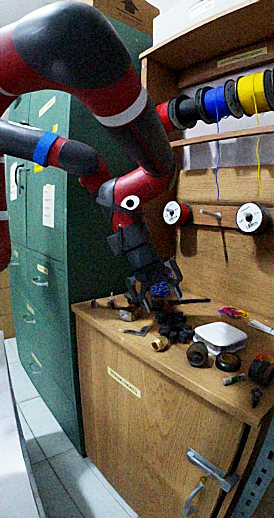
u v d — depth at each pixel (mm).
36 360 1435
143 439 676
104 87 281
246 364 548
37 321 1293
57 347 1096
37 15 206
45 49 221
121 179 619
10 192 1524
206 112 734
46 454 1117
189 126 850
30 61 237
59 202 907
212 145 941
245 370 525
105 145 908
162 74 924
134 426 704
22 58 236
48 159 632
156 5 1018
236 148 864
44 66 240
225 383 473
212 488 480
